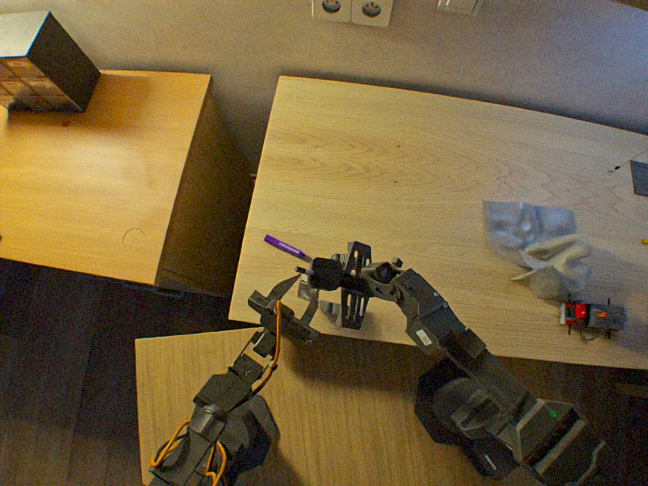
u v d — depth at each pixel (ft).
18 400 4.607
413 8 2.220
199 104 2.995
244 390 1.852
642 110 2.674
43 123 2.974
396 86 3.021
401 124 2.866
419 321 1.507
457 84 2.869
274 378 2.741
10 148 2.915
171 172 2.836
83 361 4.766
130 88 3.049
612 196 2.720
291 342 2.809
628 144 2.845
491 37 2.335
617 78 2.419
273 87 3.265
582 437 1.289
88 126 2.955
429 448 2.609
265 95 3.402
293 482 2.551
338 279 1.726
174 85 3.049
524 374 2.739
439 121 2.875
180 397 2.700
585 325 2.396
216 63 3.014
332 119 2.876
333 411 2.681
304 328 2.148
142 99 3.016
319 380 2.738
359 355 2.784
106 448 4.478
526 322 2.476
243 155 4.764
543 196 2.715
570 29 2.118
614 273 2.562
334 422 2.661
